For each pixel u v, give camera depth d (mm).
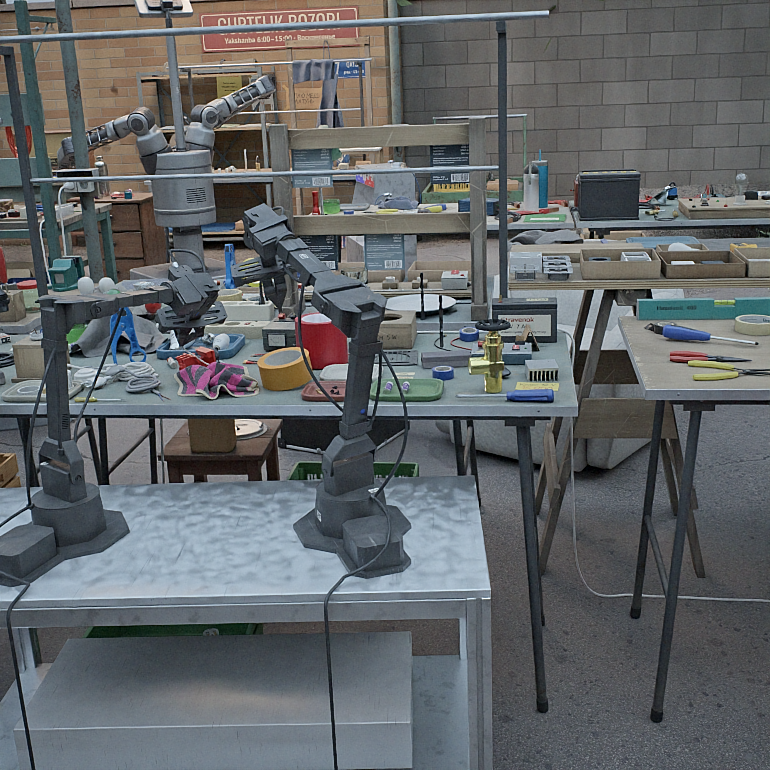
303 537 1828
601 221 4144
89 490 1887
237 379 2068
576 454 3431
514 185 8207
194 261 5881
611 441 3376
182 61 8296
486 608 1650
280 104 8302
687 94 8970
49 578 1734
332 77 6556
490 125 9258
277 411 1998
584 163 9256
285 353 2142
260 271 1951
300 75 6538
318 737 1833
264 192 8537
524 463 2064
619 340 3352
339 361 2224
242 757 1850
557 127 9191
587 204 4157
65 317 1785
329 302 1695
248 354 2359
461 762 1862
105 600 1663
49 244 4481
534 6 8908
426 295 2796
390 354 2312
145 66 8345
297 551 1795
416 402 1974
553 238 2943
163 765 1860
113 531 1883
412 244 5733
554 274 2532
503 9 8947
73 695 1939
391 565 1705
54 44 8383
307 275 1768
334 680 1952
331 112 7946
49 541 1778
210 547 1824
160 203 5717
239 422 3229
